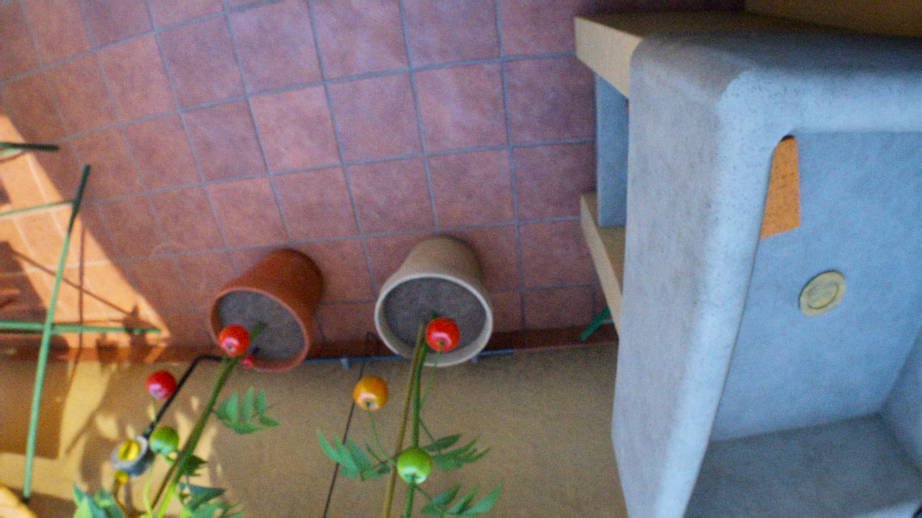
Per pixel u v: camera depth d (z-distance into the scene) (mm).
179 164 1140
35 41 967
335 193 1171
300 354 1132
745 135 232
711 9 919
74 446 1097
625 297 505
